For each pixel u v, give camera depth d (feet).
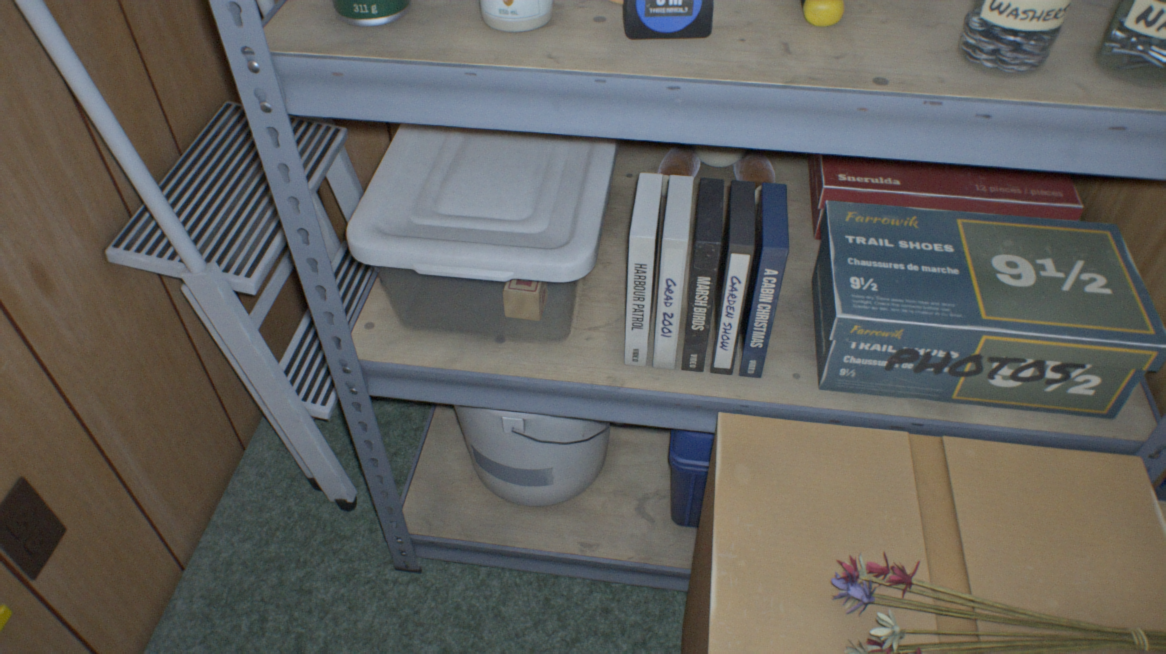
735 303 2.870
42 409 3.217
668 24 2.289
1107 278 2.904
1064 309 2.802
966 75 2.190
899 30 2.362
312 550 4.395
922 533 2.592
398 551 4.171
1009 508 2.652
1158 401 3.065
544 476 3.963
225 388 4.556
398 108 2.365
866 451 2.809
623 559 3.990
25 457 3.152
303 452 4.184
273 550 4.396
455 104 2.337
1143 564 2.512
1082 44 2.300
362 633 4.082
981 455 2.792
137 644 3.970
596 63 2.248
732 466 2.771
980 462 2.773
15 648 3.188
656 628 4.086
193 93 3.999
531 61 2.259
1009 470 2.751
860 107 2.155
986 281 2.902
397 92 2.337
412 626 4.105
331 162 4.140
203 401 4.349
